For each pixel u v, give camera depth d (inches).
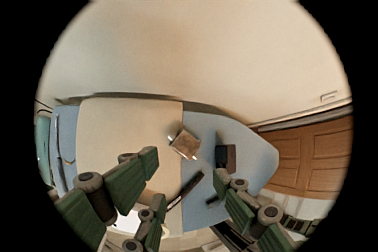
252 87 8.19
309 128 25.39
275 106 11.97
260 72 5.85
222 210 9.19
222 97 11.09
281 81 6.10
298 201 22.97
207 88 9.26
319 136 19.11
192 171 8.88
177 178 8.25
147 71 6.40
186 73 7.02
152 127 8.22
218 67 6.17
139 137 7.71
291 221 6.15
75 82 4.44
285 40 2.36
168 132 8.63
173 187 7.96
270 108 13.08
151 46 4.15
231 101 12.05
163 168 7.98
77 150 4.94
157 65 5.89
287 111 13.29
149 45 4.05
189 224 7.65
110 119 6.93
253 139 12.20
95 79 5.54
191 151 7.93
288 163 34.45
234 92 9.65
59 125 3.88
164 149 8.28
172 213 7.35
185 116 9.46
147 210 2.34
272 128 50.28
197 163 9.16
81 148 5.22
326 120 15.70
